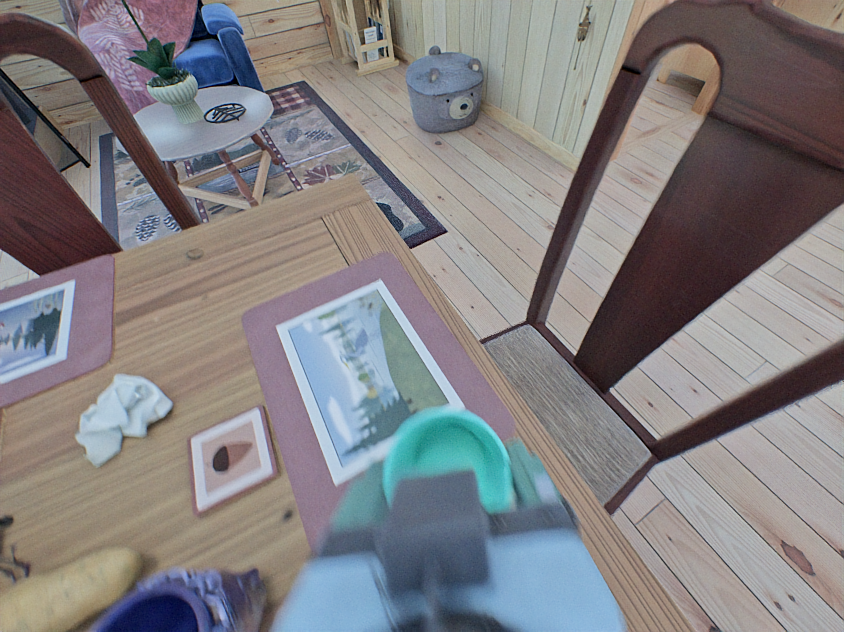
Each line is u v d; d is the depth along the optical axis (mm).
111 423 358
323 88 2714
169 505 337
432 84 1987
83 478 355
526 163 1997
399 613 93
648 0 1358
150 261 538
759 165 366
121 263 538
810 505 965
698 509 970
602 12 1445
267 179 1992
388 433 363
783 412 1116
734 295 1393
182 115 1519
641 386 1187
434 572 91
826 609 839
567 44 1641
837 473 1008
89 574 271
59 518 334
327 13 2814
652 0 1368
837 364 355
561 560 103
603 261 1529
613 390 1182
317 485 337
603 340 628
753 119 353
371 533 129
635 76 431
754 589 866
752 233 386
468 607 89
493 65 2112
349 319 451
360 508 164
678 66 2397
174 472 354
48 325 466
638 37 413
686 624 272
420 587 95
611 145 491
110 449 358
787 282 1420
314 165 2057
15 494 348
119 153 2235
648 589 285
